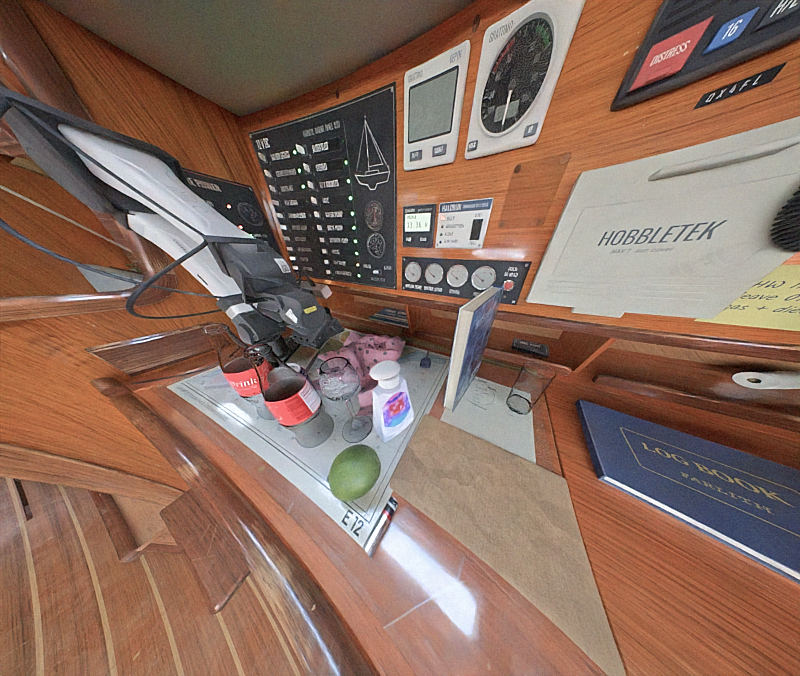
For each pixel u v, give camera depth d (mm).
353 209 441
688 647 181
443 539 212
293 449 296
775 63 209
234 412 360
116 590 725
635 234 248
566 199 281
